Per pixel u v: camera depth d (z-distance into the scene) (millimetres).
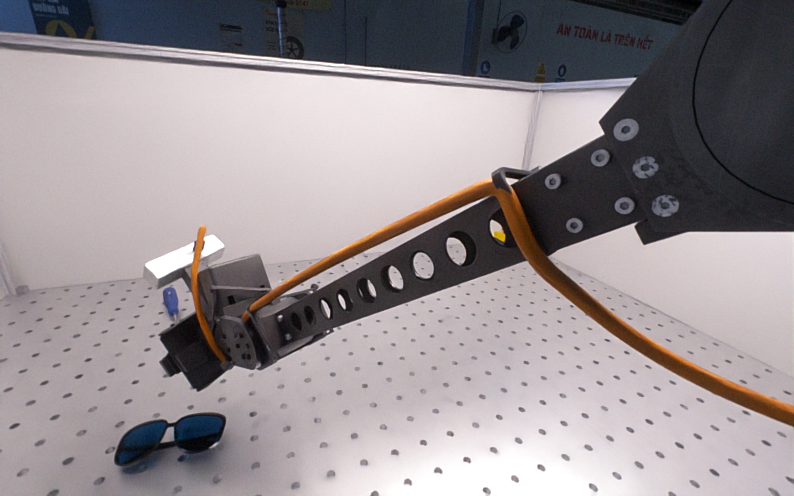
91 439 539
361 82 1058
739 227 88
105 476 488
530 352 790
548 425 605
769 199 78
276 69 963
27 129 818
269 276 1076
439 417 610
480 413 622
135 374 670
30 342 741
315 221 1162
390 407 625
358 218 1217
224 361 421
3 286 893
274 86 976
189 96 912
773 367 780
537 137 1337
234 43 3600
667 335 879
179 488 484
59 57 795
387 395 651
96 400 609
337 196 1160
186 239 1034
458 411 624
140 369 683
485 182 144
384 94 1097
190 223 1022
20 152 828
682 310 937
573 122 1186
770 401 129
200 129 947
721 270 849
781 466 553
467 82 1165
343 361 732
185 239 1033
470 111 1230
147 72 862
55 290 941
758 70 74
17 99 794
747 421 634
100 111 856
